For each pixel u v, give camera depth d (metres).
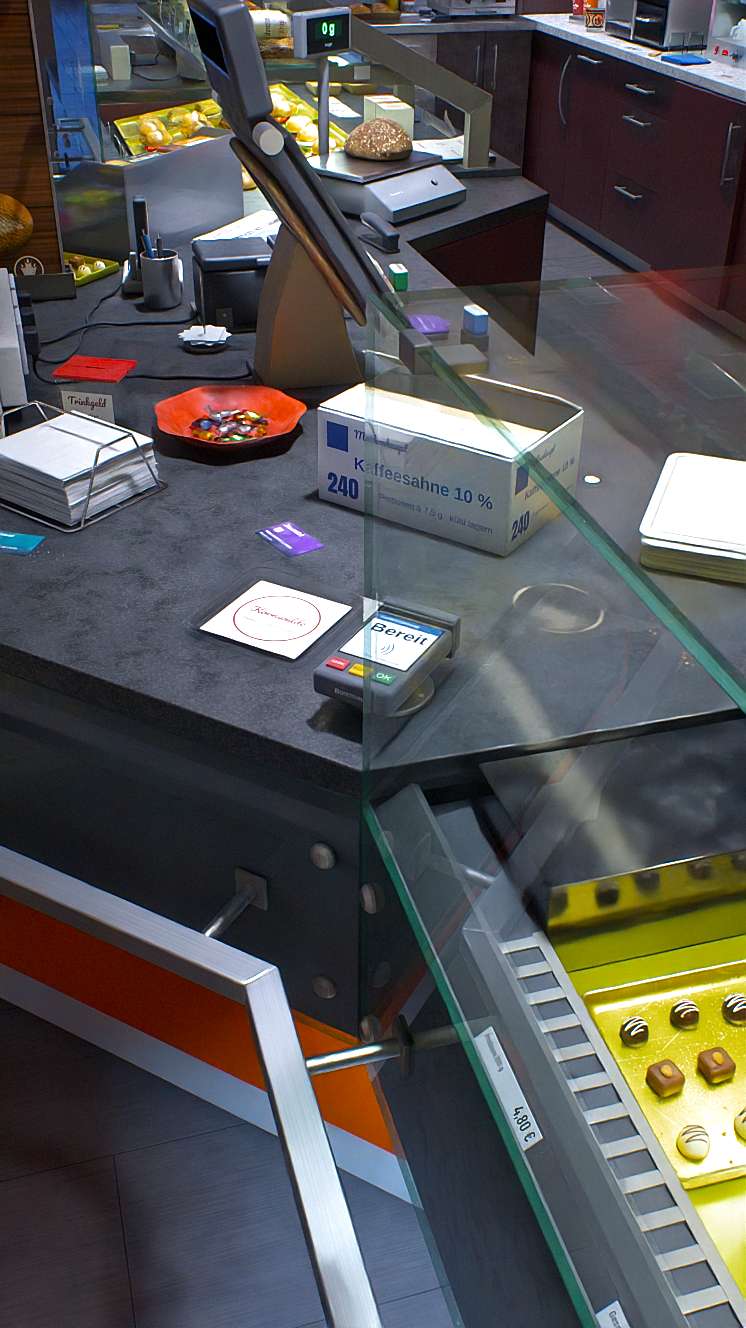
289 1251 1.804
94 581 1.572
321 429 1.714
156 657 1.429
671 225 5.301
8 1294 1.748
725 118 4.807
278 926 1.464
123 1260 1.790
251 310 2.363
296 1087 1.189
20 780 1.579
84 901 1.391
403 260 2.761
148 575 1.586
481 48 6.313
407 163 3.083
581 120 6.029
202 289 2.235
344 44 3.095
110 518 1.715
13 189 2.391
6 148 2.352
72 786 1.531
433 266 3.014
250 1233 1.826
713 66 5.144
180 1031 1.913
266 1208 1.859
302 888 1.409
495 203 3.191
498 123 6.534
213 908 1.510
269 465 1.865
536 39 6.383
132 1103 2.008
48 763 1.532
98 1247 1.806
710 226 5.013
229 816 1.411
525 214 3.238
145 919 1.369
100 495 1.713
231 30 1.707
